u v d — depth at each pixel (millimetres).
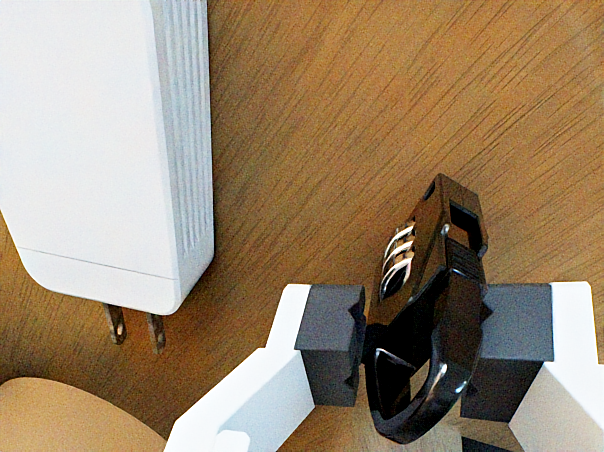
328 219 95
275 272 108
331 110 80
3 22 62
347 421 123
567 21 64
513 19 66
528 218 85
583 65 67
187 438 64
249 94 81
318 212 94
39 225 86
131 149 71
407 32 70
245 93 81
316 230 98
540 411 61
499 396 66
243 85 80
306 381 75
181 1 65
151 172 73
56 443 126
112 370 154
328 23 71
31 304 139
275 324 72
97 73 64
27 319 145
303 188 91
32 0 59
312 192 92
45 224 86
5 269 130
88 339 145
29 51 64
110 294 95
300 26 72
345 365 69
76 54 63
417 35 70
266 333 124
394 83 75
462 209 74
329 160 86
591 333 56
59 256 91
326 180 89
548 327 59
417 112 77
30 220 86
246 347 130
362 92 77
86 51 62
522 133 76
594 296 93
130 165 73
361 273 103
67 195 80
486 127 76
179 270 88
